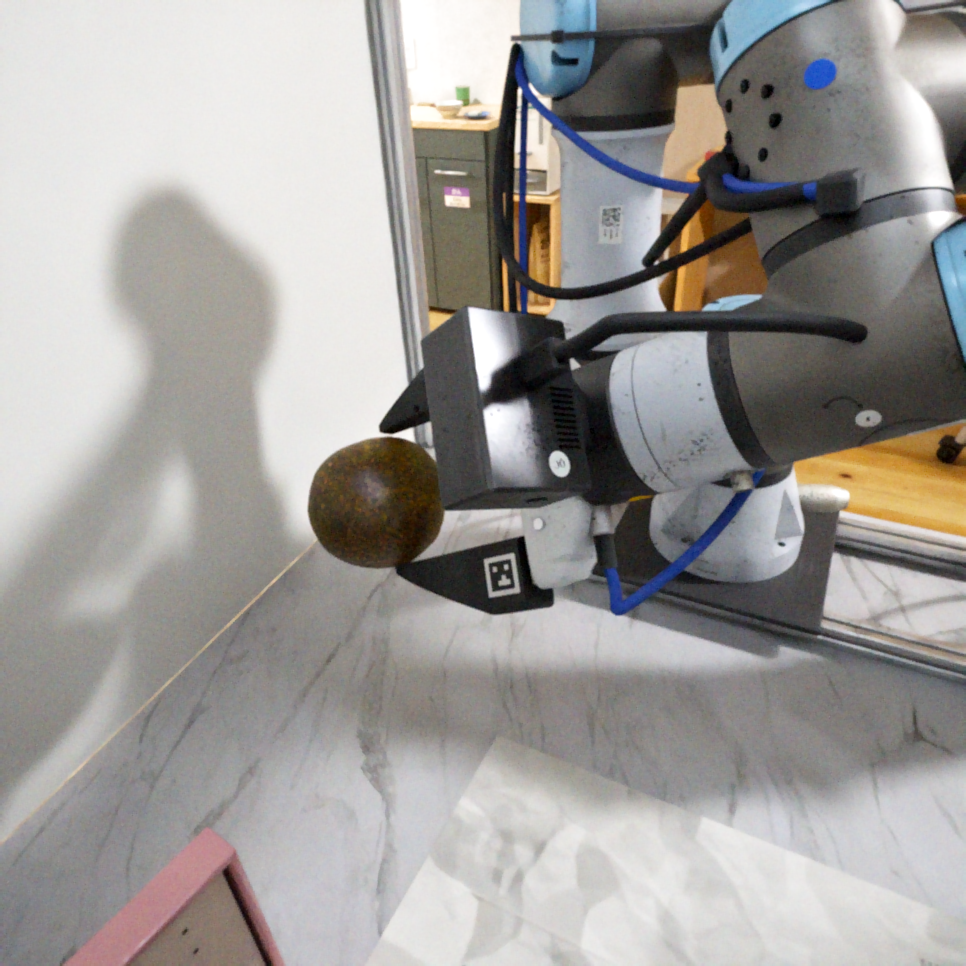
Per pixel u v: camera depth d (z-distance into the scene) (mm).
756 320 224
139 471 514
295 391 646
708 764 505
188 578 579
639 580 619
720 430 270
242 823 484
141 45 446
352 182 654
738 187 262
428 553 701
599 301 481
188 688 579
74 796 506
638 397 284
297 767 517
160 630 564
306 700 564
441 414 265
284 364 625
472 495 250
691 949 411
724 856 452
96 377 468
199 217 513
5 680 457
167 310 506
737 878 441
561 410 268
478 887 443
